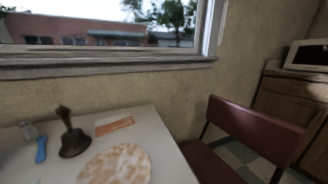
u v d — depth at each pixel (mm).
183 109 858
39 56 500
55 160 327
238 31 792
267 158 423
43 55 504
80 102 572
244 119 478
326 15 1011
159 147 371
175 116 852
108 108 638
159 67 651
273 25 904
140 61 562
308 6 985
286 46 1072
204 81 838
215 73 851
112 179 271
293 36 1057
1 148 369
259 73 1062
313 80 775
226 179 506
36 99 501
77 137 346
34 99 499
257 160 1072
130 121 504
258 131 436
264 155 431
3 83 444
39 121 535
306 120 842
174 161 323
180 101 819
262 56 990
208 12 677
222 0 648
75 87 541
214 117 626
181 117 880
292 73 870
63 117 318
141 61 564
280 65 1097
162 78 699
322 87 751
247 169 989
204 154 632
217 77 874
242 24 784
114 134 432
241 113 485
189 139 1016
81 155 343
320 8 1036
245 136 486
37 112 519
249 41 866
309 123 825
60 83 513
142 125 485
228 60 854
